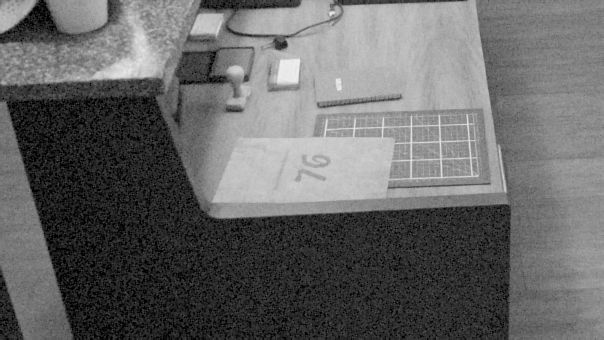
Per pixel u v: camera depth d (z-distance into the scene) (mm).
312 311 1578
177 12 1492
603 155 2936
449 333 1628
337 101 1792
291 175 1609
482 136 1706
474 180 1598
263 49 1962
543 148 2966
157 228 1471
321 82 1842
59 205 1435
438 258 1546
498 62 3406
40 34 1431
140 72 1340
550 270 2505
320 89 1821
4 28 1414
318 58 1941
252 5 2117
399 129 1724
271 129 1727
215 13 2104
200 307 1554
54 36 1426
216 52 1926
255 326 1584
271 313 1573
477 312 1610
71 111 1359
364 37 2015
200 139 1699
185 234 1481
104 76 1330
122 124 1377
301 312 1577
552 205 2732
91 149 1393
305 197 1559
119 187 1428
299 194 1565
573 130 3049
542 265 2521
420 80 1871
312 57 1944
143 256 1494
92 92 1330
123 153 1400
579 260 2538
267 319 1578
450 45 1988
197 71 1887
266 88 1844
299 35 2021
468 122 1744
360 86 1831
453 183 1591
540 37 3562
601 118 3108
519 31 3600
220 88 1843
